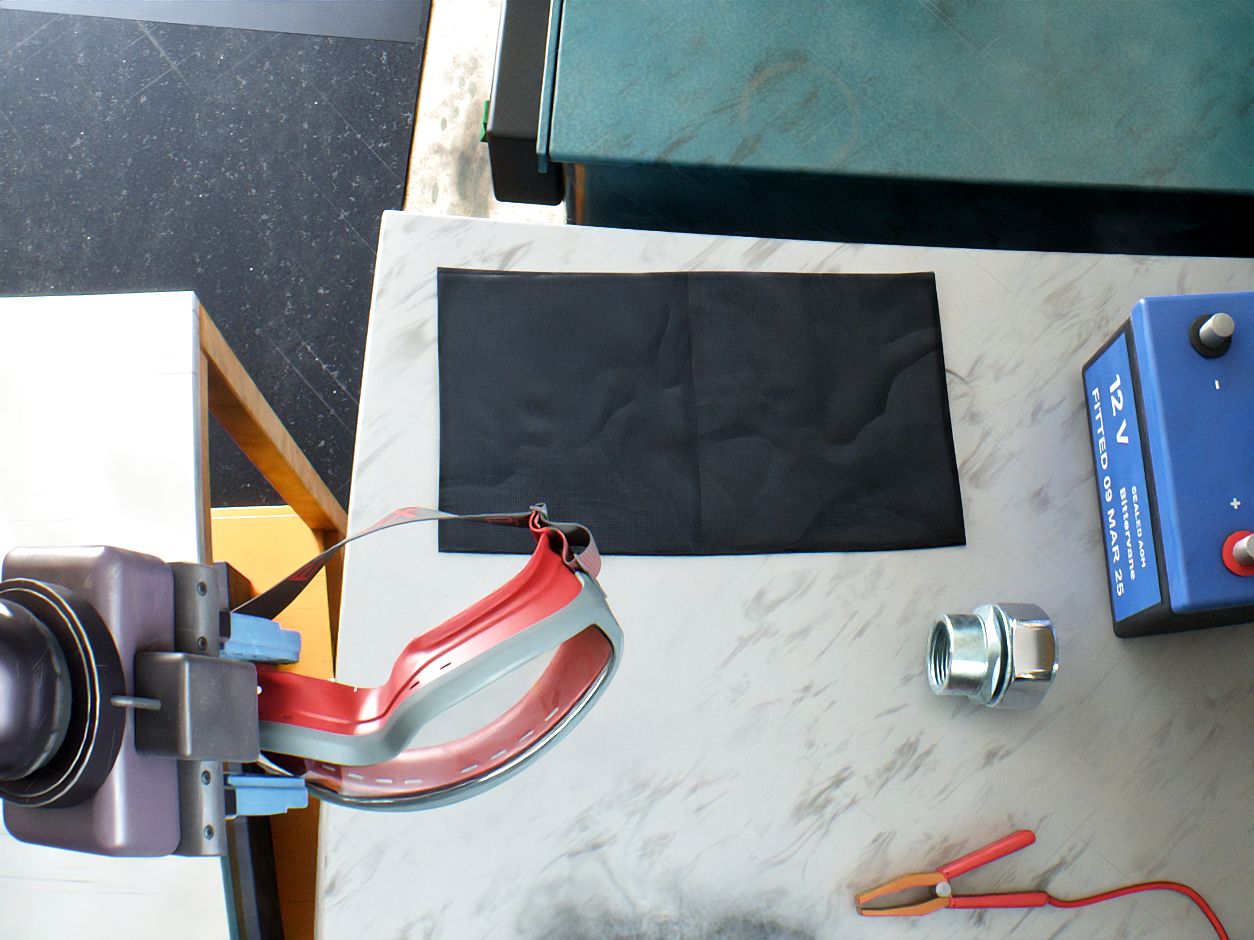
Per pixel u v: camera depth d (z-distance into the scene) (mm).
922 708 679
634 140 814
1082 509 743
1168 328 689
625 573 696
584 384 740
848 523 722
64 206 1625
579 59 834
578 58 835
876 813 648
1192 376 677
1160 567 652
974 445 754
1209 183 848
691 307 769
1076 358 786
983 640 657
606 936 599
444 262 766
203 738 370
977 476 745
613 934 600
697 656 679
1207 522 641
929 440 749
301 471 1191
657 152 812
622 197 861
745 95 837
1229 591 625
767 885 623
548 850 618
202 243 1632
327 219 1673
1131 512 692
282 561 1326
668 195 858
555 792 633
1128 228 900
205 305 1595
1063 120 857
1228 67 891
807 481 730
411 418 720
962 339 784
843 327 775
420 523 693
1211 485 650
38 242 1596
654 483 719
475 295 755
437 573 681
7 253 1582
